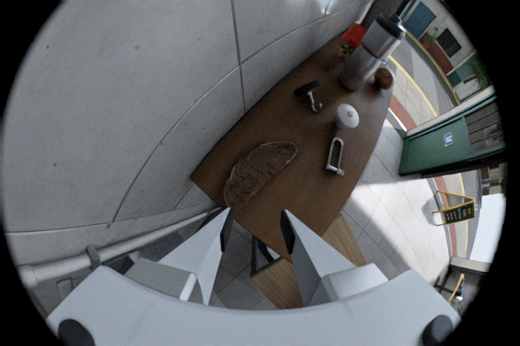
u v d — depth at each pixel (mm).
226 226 73
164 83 111
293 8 134
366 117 319
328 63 320
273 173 290
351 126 262
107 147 96
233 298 972
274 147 297
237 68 182
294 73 336
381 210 1045
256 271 487
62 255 56
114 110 82
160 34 67
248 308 955
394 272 931
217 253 60
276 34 173
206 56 125
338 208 290
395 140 1134
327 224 286
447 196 819
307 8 148
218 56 137
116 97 76
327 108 321
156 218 292
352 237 463
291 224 75
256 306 957
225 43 127
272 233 287
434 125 649
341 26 326
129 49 57
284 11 132
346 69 278
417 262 910
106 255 136
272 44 190
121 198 151
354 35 236
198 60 121
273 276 452
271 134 313
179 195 330
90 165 84
